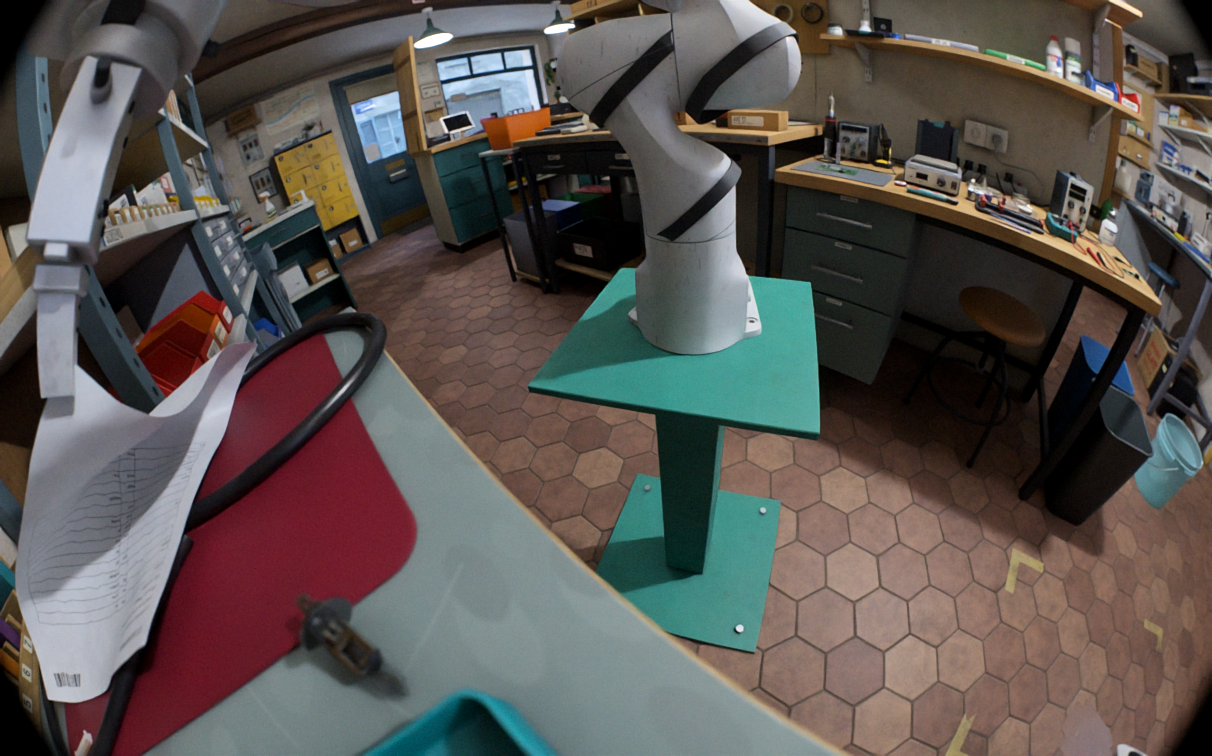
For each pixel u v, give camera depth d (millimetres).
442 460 165
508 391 1639
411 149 2735
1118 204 526
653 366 477
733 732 74
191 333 502
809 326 501
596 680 91
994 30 574
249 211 3073
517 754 73
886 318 985
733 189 394
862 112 1148
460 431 1487
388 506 145
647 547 1013
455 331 2121
